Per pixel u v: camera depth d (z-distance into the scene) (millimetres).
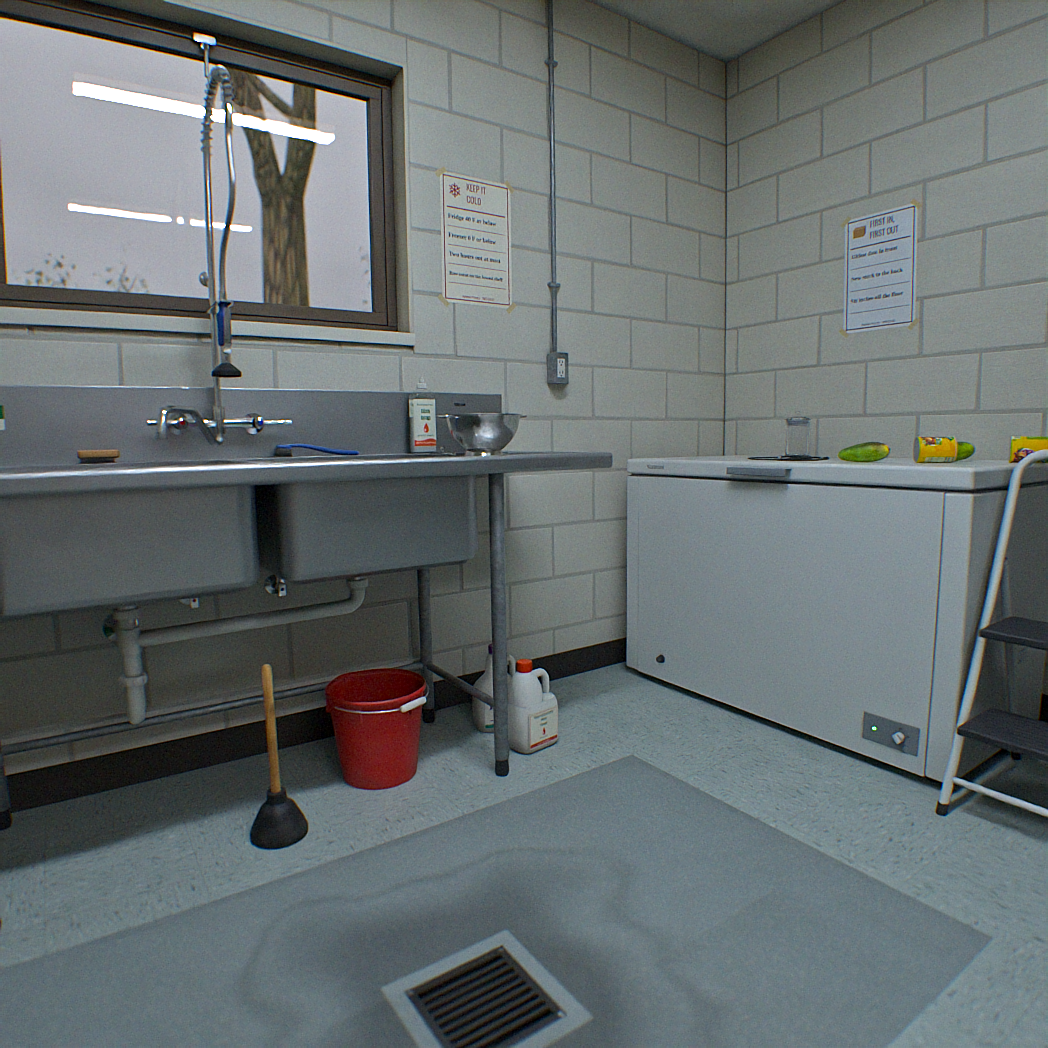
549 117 2463
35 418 1655
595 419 2714
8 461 1631
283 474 1443
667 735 2173
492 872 1480
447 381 2331
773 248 2851
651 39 2702
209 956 1222
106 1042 1025
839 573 1960
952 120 2224
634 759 2007
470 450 2089
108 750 1842
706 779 1883
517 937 1277
